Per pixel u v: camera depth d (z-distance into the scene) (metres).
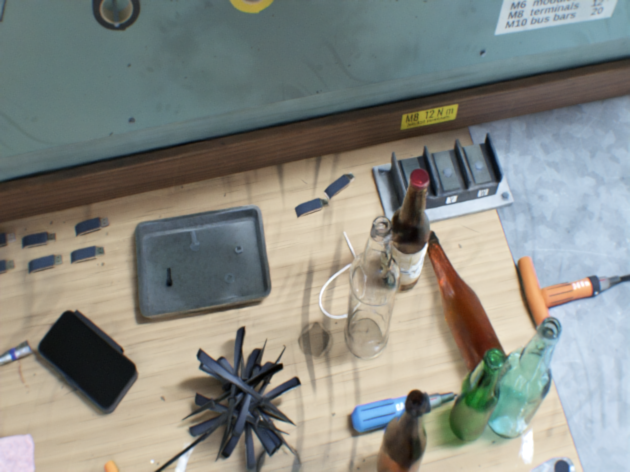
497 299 1.300
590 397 1.227
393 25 1.232
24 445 1.165
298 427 1.202
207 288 1.300
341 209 1.372
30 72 1.132
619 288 1.311
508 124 1.457
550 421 1.210
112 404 1.191
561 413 1.215
